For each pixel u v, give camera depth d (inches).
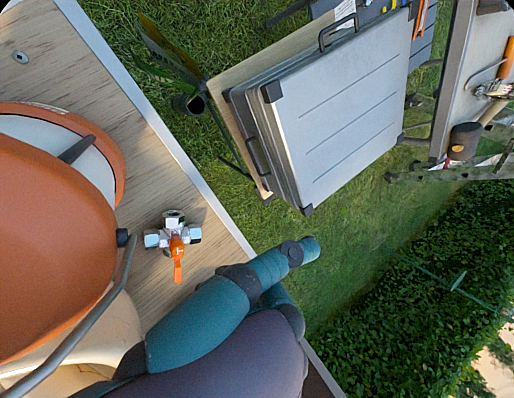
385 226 92.14
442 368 72.41
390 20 15.19
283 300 3.93
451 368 70.99
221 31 31.03
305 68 13.26
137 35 26.91
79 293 2.79
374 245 94.86
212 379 2.44
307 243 5.01
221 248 11.23
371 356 80.89
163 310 10.90
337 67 14.45
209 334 2.76
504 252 89.92
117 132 6.89
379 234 92.63
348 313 92.97
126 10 25.69
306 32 20.25
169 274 10.19
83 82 6.06
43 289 2.43
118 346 5.71
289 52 20.17
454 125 21.64
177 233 8.51
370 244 91.52
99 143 5.31
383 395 72.06
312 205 19.04
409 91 61.34
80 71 5.95
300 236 62.55
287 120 14.10
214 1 29.50
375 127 19.38
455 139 21.28
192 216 9.56
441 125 21.00
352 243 82.19
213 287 3.38
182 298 11.24
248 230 50.71
